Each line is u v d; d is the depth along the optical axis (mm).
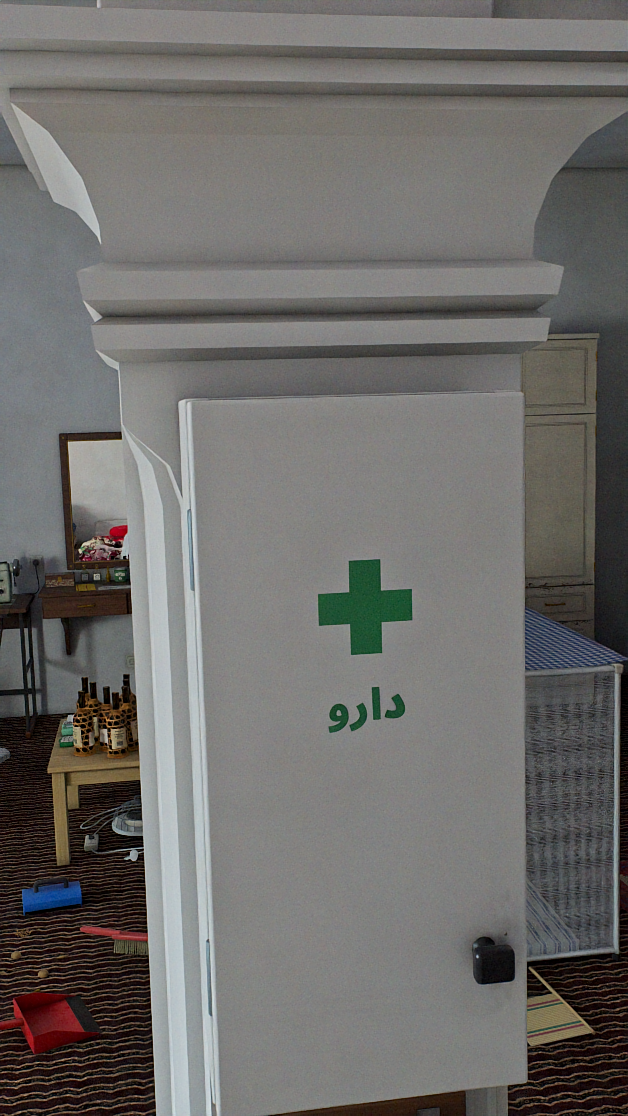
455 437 661
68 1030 3270
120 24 649
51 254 6342
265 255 746
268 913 683
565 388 6281
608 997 3373
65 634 6554
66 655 6661
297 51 671
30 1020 3332
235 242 742
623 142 6121
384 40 673
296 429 646
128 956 3702
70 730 4813
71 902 4057
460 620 677
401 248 760
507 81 697
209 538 646
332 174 735
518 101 712
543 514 6361
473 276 755
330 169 732
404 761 684
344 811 682
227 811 670
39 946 3792
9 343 6371
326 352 761
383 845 689
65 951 3751
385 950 699
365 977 699
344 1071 705
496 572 677
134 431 754
